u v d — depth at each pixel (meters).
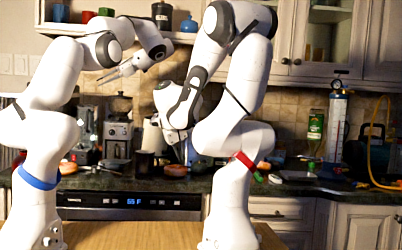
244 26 0.857
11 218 0.878
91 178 1.268
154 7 1.625
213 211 0.984
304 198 1.360
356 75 1.603
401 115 1.997
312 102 1.948
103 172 1.366
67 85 0.943
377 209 1.332
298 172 1.463
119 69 1.521
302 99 1.942
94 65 1.058
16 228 0.851
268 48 0.838
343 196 1.279
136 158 1.339
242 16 0.852
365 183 1.350
